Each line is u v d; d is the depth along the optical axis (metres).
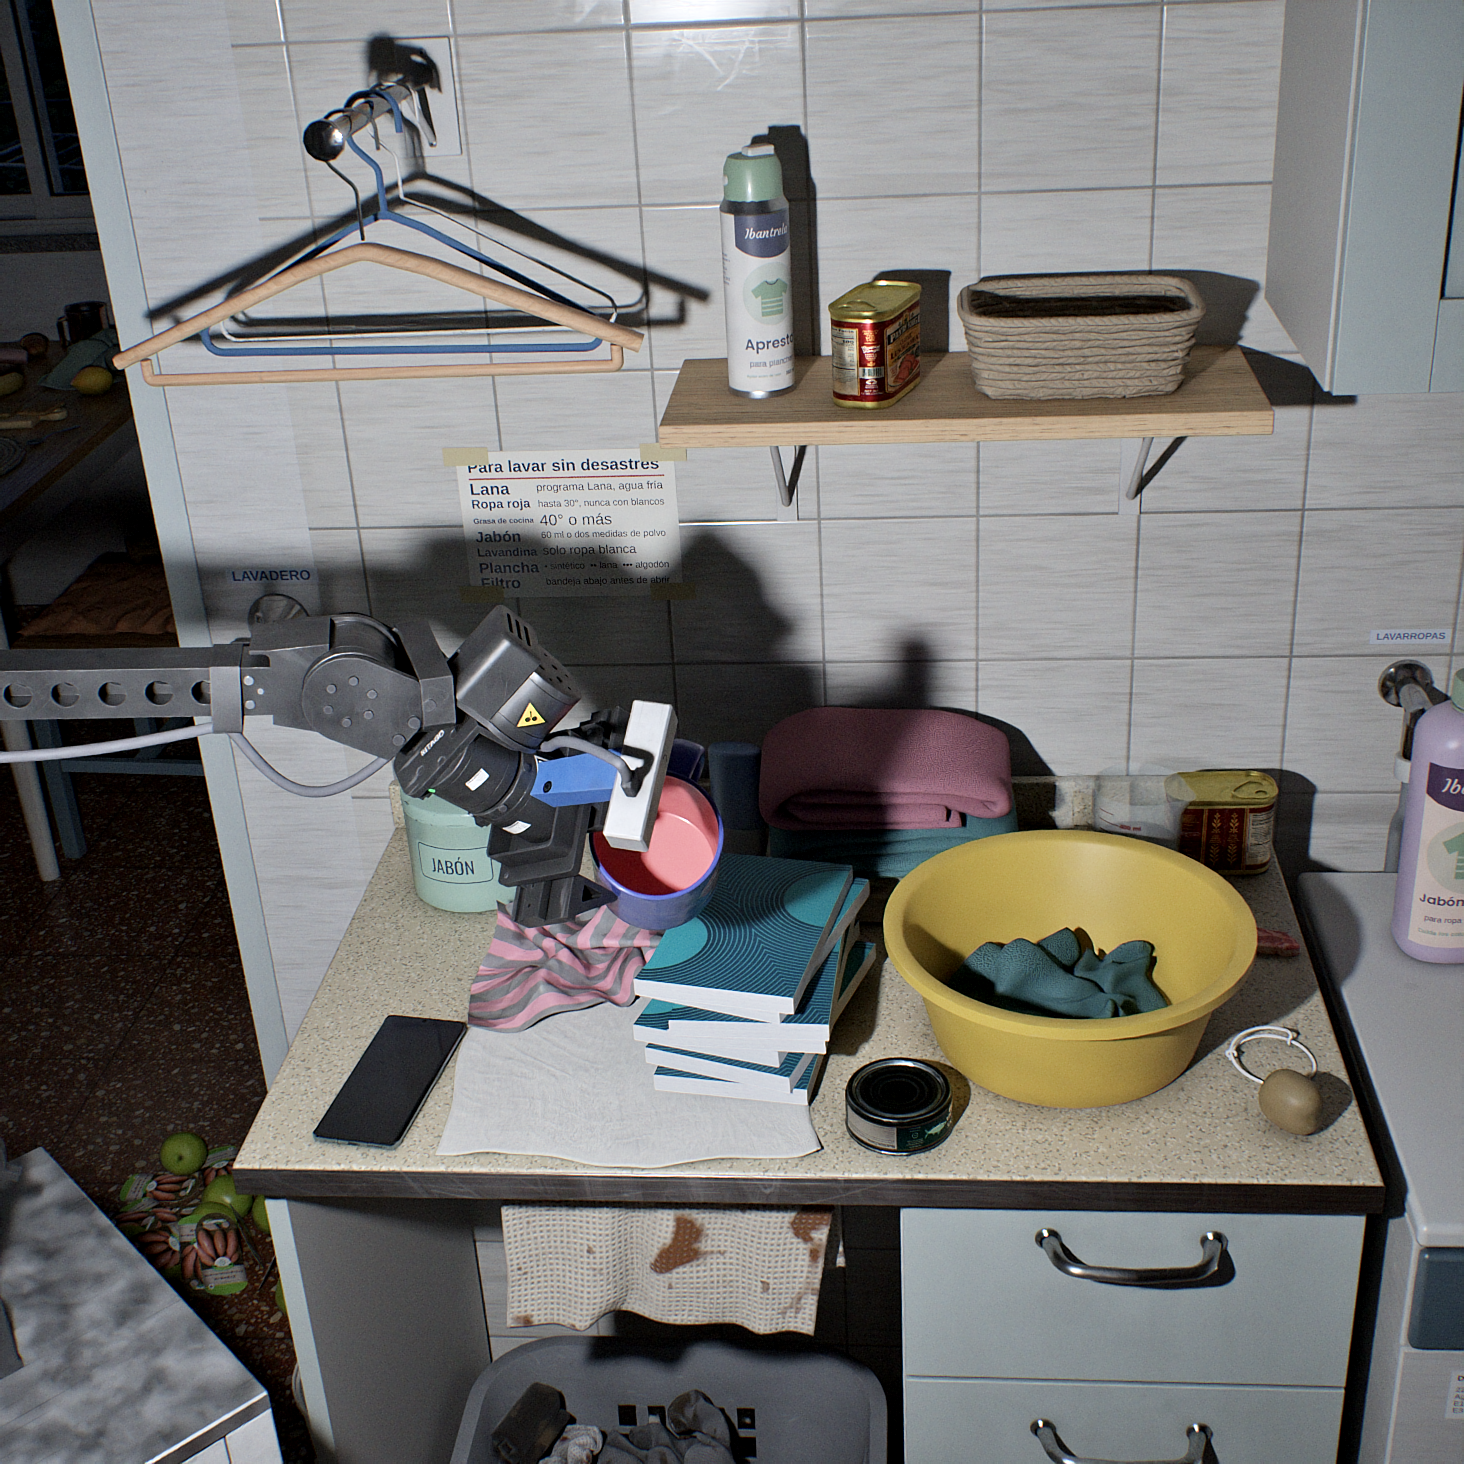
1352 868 1.950
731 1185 1.479
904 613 1.866
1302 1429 1.583
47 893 3.647
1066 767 1.926
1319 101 1.458
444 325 1.776
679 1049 1.560
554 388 1.794
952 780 1.719
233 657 1.166
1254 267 1.689
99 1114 3.025
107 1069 3.131
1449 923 1.701
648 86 1.665
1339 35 1.387
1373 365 1.419
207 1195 2.751
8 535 3.506
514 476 1.836
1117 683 1.880
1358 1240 1.491
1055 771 1.929
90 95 1.704
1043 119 1.649
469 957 1.766
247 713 1.170
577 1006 1.652
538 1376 2.174
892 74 1.643
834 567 1.851
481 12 1.649
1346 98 1.366
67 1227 1.492
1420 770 1.663
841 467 1.805
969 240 1.700
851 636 1.882
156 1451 1.285
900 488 1.809
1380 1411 1.555
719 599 1.876
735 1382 2.165
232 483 1.865
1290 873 1.959
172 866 3.714
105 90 1.701
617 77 1.663
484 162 1.706
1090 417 1.557
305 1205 1.642
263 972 2.119
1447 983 1.699
